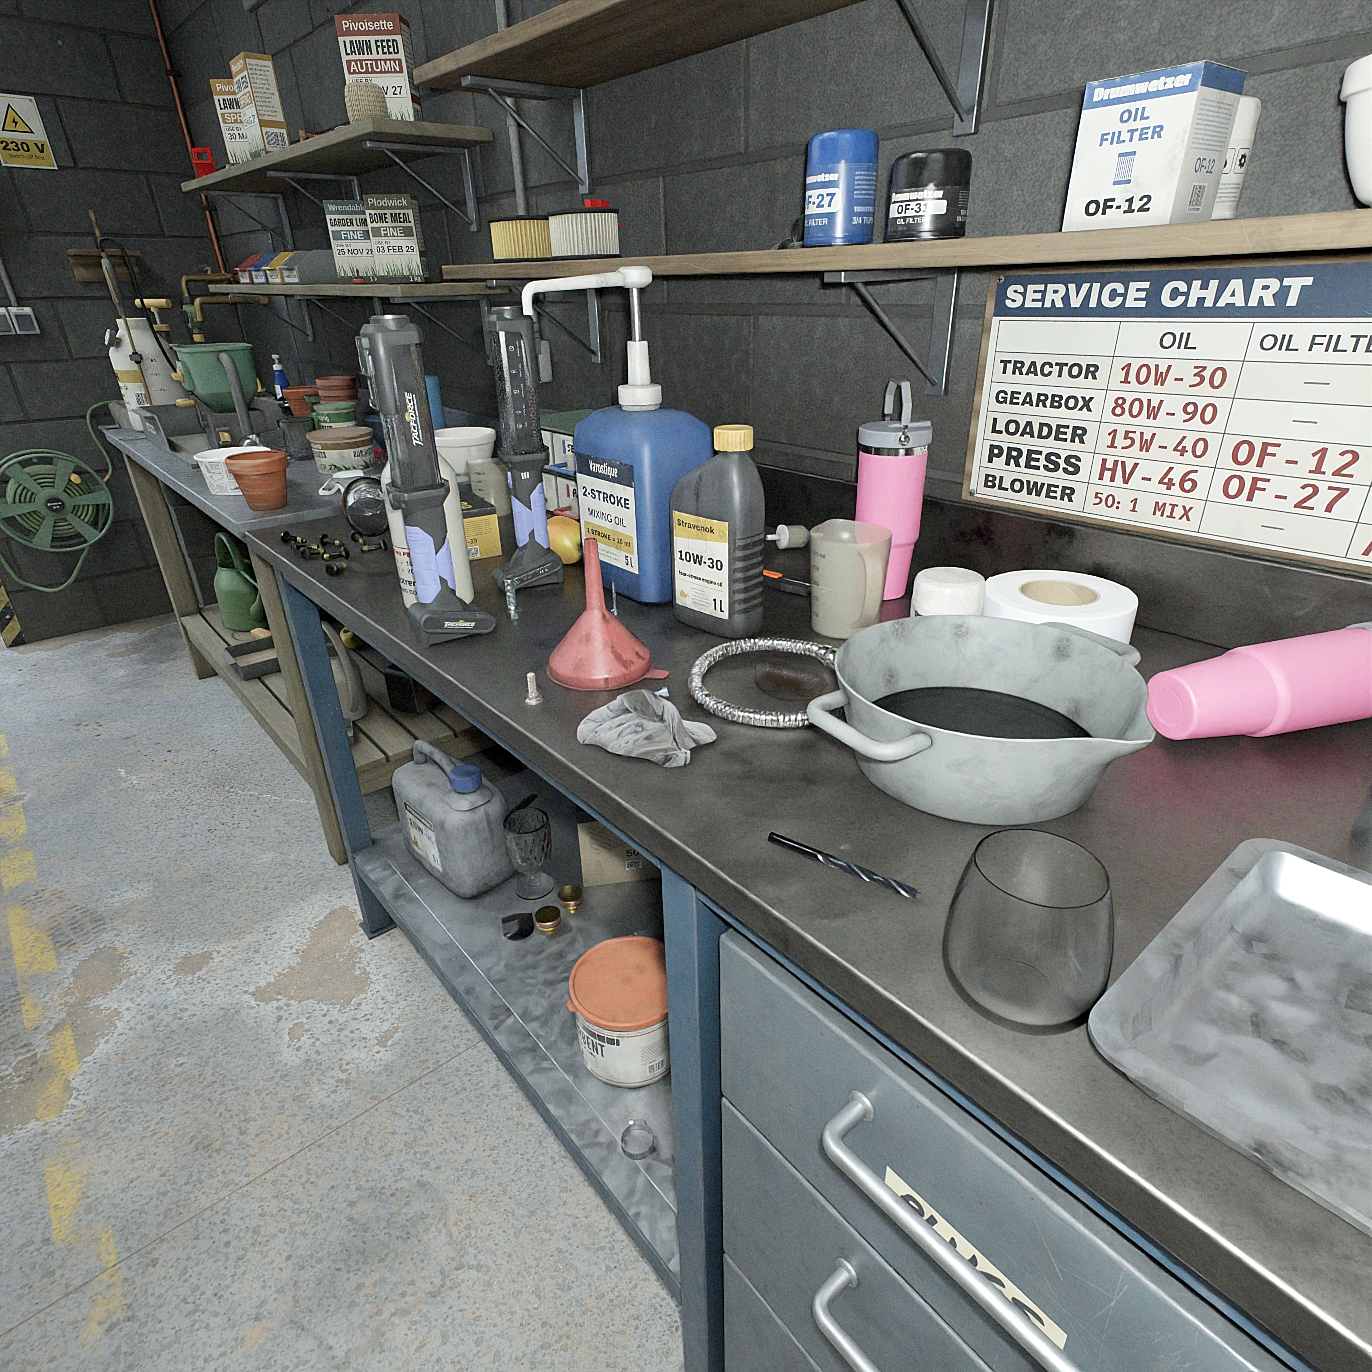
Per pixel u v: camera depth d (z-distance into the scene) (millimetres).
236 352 2145
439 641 979
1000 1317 479
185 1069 1518
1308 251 779
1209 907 505
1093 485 972
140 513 3435
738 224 1278
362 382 2635
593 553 845
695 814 657
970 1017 475
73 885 1991
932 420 1122
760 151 1212
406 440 882
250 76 1988
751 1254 817
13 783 2406
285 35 2293
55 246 3029
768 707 815
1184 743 735
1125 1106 424
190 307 3149
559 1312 1148
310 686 1538
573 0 1055
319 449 1972
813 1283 736
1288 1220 376
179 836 2152
